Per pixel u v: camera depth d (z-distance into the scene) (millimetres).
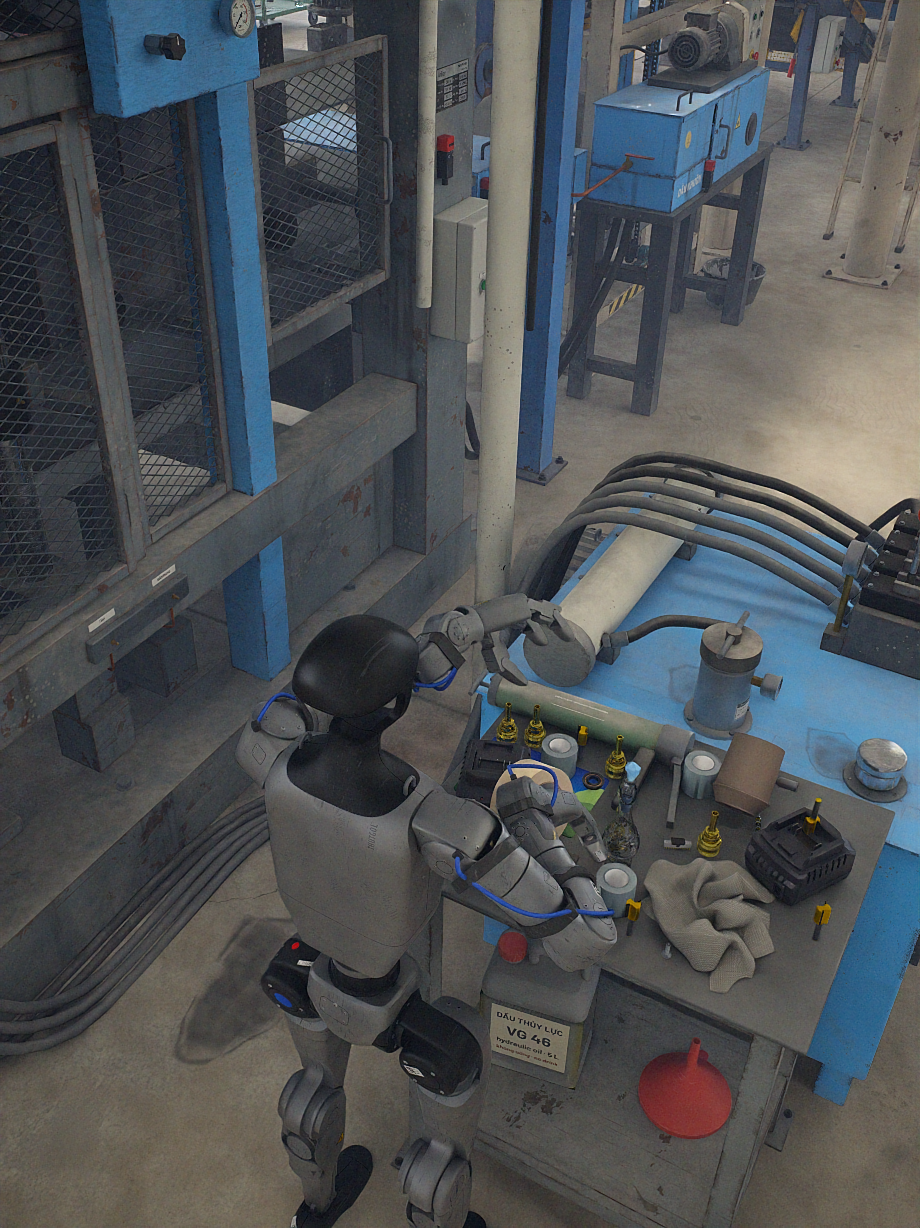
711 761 1830
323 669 1260
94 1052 2355
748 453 4428
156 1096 2282
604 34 4220
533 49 1971
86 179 2022
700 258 5887
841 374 5010
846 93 8833
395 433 3139
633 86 4355
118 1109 2258
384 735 3126
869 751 1963
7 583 2395
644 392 4610
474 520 3862
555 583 2592
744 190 5085
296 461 2806
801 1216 2120
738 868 1699
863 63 10098
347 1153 2173
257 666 2971
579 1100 2092
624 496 2385
